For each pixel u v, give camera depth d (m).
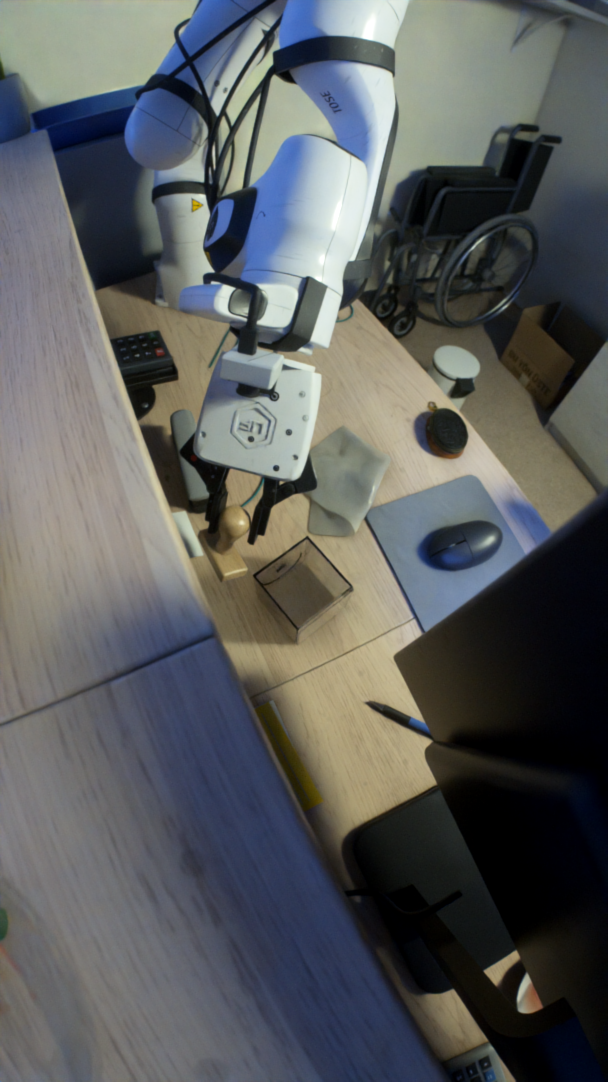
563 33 0.877
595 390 1.276
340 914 0.117
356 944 0.112
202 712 0.147
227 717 0.146
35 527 0.176
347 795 0.422
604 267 1.340
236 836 0.128
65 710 0.144
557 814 0.127
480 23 0.832
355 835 0.403
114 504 0.182
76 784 0.133
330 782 0.428
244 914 0.117
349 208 0.278
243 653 0.487
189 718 0.145
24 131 0.657
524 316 1.502
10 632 0.156
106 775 0.135
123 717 0.145
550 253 1.534
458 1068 0.268
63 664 0.152
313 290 0.295
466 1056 0.277
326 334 0.327
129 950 0.109
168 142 0.423
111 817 0.129
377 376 0.680
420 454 0.613
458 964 0.216
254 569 0.532
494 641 0.181
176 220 0.587
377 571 0.534
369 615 0.510
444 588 0.521
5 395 0.211
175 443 0.545
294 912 0.117
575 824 0.118
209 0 0.308
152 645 0.156
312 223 0.274
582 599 0.115
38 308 0.247
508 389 1.691
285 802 0.134
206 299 0.273
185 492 0.577
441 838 0.390
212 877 0.122
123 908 0.115
